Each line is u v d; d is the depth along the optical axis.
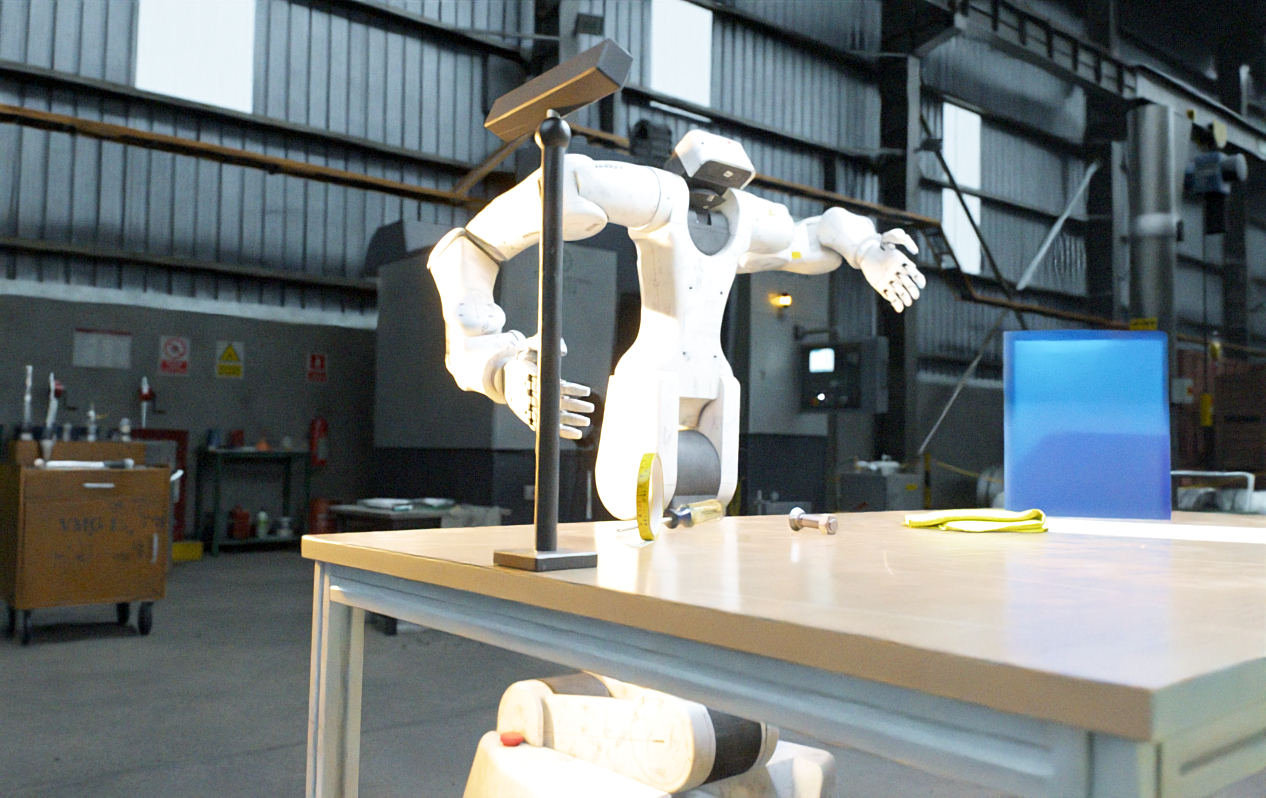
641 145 9.265
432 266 1.740
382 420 8.154
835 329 8.193
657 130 9.042
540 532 0.794
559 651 0.732
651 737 1.619
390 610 0.928
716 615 0.600
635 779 1.642
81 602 4.656
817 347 8.271
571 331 7.273
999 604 0.645
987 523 1.285
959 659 0.480
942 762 0.496
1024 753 0.474
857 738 0.534
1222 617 0.606
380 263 8.477
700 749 1.557
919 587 0.719
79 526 4.659
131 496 4.800
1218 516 1.753
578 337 7.316
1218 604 0.662
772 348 8.332
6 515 4.748
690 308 1.692
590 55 0.760
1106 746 0.445
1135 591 0.723
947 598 0.666
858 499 8.601
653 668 0.656
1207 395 7.363
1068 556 0.976
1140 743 0.427
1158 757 0.443
